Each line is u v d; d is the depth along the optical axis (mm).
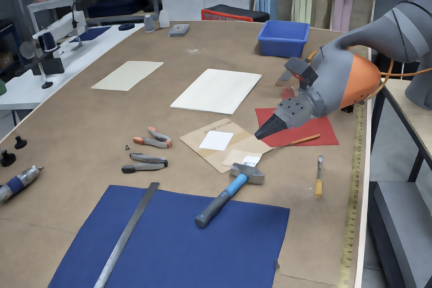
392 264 1751
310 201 1094
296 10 2836
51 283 924
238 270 947
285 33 1906
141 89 1555
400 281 1692
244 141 1270
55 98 1573
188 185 1140
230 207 1078
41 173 1210
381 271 1914
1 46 3625
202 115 1390
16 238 1025
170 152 1246
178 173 1176
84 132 1356
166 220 1051
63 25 1743
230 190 1079
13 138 1378
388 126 2744
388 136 2656
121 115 1418
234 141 1270
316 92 787
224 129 1318
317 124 1346
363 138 1299
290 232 1022
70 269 951
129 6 3099
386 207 1858
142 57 1806
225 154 1225
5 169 1243
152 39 1990
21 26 3770
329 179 1155
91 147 1288
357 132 1321
